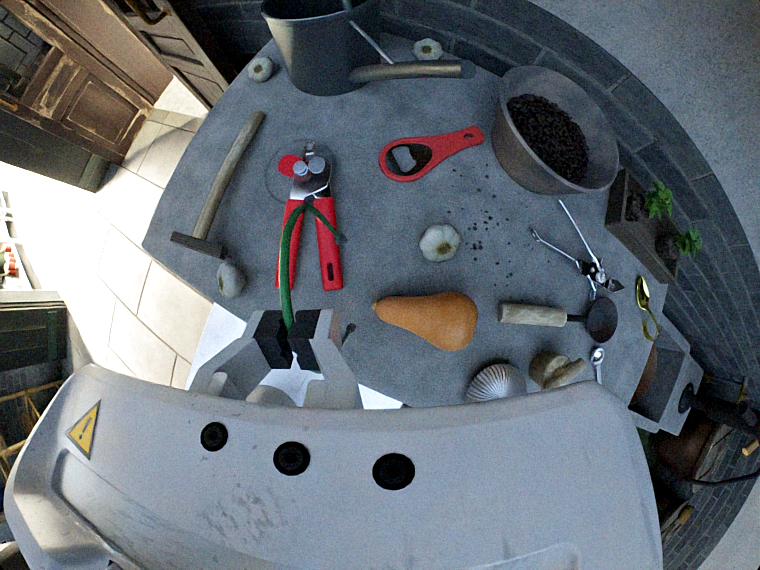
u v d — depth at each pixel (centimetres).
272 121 35.2
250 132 33.1
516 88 28.7
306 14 27.0
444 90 35.3
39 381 83.8
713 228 26.0
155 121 114.7
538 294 34.9
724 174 16.3
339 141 35.1
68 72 39.9
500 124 27.9
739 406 26.8
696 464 55.9
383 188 35.0
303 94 35.3
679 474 67.3
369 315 34.8
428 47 32.0
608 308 33.2
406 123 35.2
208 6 32.6
